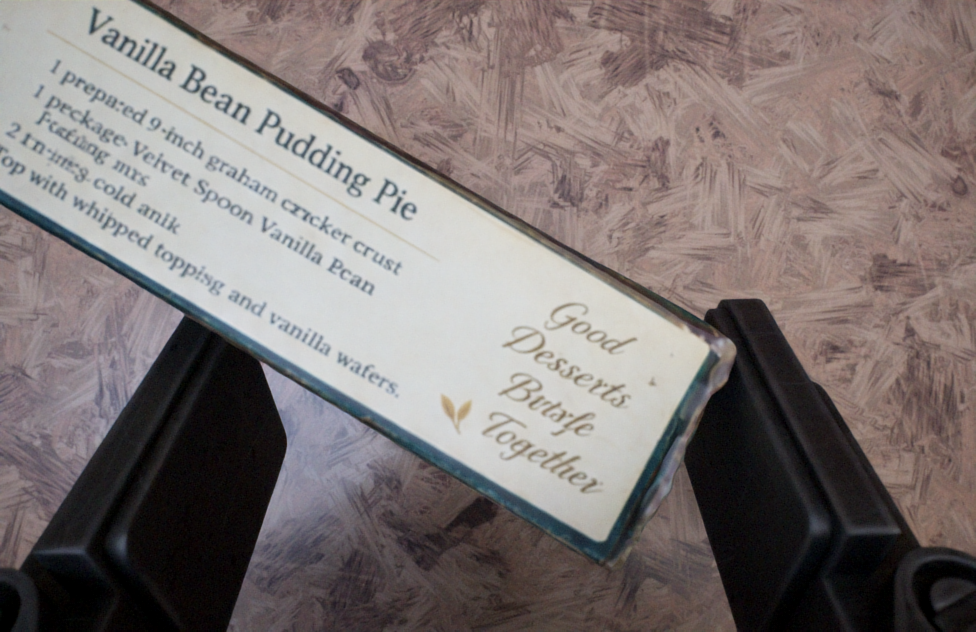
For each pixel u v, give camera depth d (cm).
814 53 16.7
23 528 16.5
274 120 7.8
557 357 7.8
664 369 7.9
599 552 7.6
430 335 7.7
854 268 16.5
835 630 5.9
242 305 7.6
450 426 7.6
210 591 7.7
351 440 16.5
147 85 7.8
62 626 5.8
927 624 5.3
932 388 16.4
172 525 6.8
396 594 16.3
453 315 7.8
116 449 6.6
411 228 7.8
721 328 8.3
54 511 16.5
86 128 7.7
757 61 16.7
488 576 16.3
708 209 16.6
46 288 16.7
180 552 7.0
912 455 16.3
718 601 16.3
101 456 6.5
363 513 16.4
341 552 16.4
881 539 5.7
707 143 16.6
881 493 6.9
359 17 16.8
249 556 8.8
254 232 7.7
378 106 16.7
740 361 7.8
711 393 7.9
